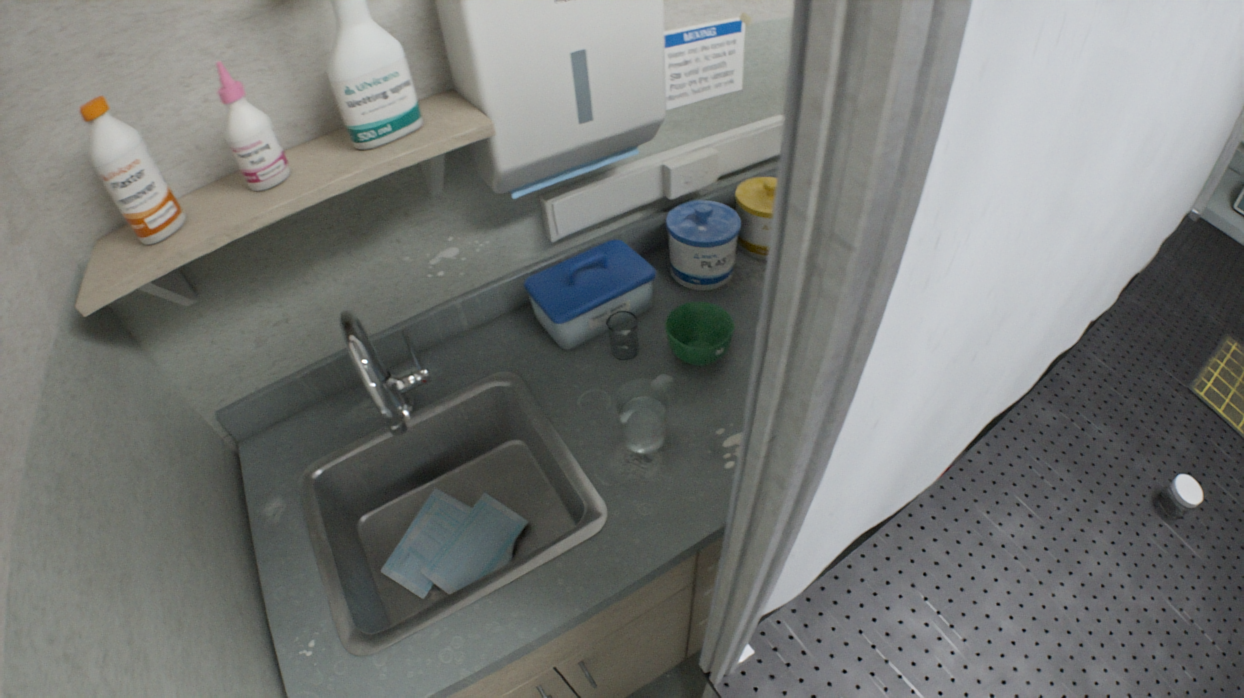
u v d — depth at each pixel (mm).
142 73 522
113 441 545
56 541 375
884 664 619
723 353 925
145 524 540
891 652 628
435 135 656
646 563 734
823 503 463
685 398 917
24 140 470
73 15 432
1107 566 655
